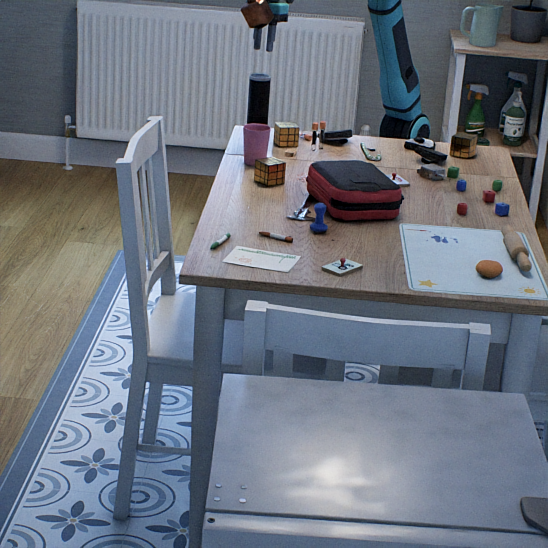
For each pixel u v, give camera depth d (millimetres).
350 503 1742
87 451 3508
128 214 2913
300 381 2070
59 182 5612
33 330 4201
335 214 3110
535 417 3023
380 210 3119
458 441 1921
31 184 5562
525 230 3141
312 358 3081
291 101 5572
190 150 5805
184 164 5828
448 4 5501
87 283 4593
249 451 1854
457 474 1832
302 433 1913
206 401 2875
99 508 3252
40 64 5719
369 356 2169
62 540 3112
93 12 5487
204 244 2910
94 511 3238
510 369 2793
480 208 3275
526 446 1921
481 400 2050
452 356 2168
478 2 5490
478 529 1713
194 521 2999
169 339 3127
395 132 4256
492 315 2770
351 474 1813
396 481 1803
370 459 1855
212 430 2903
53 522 3181
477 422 1981
